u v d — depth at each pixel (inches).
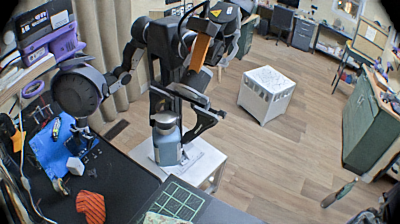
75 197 24.73
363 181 57.85
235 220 22.54
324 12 129.57
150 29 23.71
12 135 23.86
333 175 61.46
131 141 70.32
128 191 26.97
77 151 30.89
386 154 45.97
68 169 28.01
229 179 61.34
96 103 15.74
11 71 7.78
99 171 28.83
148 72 89.31
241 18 16.99
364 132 50.50
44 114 37.36
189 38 21.16
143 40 27.93
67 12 9.78
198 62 14.34
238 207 54.29
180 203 23.96
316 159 67.22
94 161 30.09
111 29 55.91
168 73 28.20
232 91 95.21
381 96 42.81
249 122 80.43
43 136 32.42
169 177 26.68
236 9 14.50
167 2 75.82
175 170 41.64
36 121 35.48
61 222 21.07
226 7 14.76
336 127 80.90
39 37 8.72
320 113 87.70
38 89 24.85
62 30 10.18
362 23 64.64
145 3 66.63
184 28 23.65
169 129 14.23
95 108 16.13
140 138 71.62
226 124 79.00
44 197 23.26
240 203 55.26
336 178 60.36
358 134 55.40
